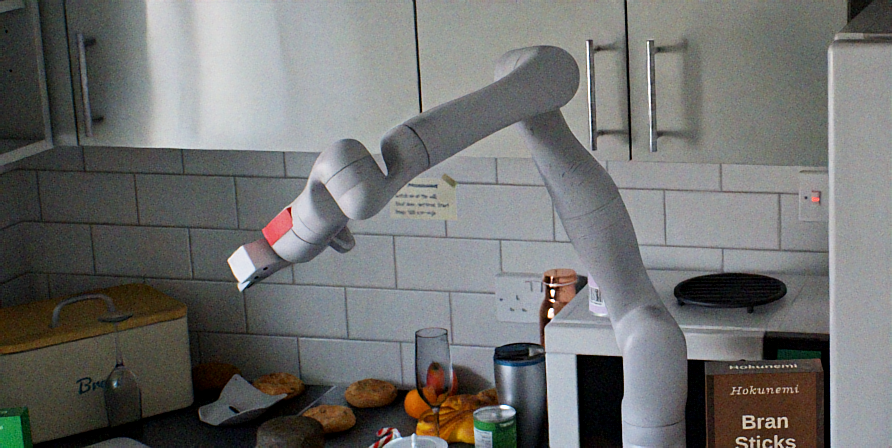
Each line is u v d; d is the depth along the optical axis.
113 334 3.115
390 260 3.262
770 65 2.691
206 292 3.360
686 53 2.716
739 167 3.077
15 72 2.943
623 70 2.743
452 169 3.196
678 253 3.136
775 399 2.601
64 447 3.060
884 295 2.398
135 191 3.347
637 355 2.583
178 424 3.157
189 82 2.911
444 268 3.241
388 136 2.360
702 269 3.132
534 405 2.976
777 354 2.729
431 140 2.368
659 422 2.610
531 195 3.173
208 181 3.309
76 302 3.242
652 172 3.114
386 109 2.844
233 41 2.877
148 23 2.904
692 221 3.117
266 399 3.232
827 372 2.719
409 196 3.224
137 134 2.952
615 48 2.739
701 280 2.972
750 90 2.706
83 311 3.186
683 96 2.731
